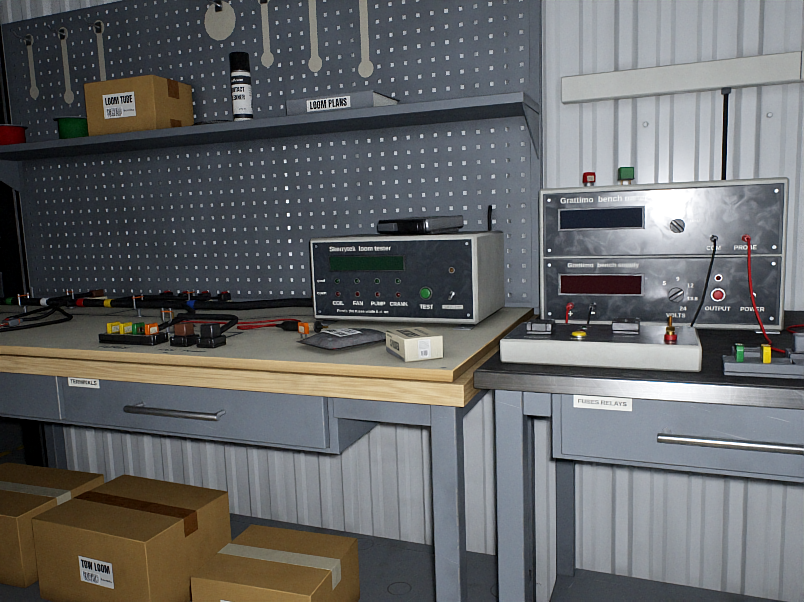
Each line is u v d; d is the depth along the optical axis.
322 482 2.045
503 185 1.667
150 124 1.814
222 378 1.190
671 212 1.288
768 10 1.455
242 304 1.645
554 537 1.793
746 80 1.433
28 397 1.433
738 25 1.476
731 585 1.628
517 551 1.085
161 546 1.563
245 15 1.871
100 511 1.689
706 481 1.636
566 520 1.697
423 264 1.428
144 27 2.003
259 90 1.887
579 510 1.764
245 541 1.627
